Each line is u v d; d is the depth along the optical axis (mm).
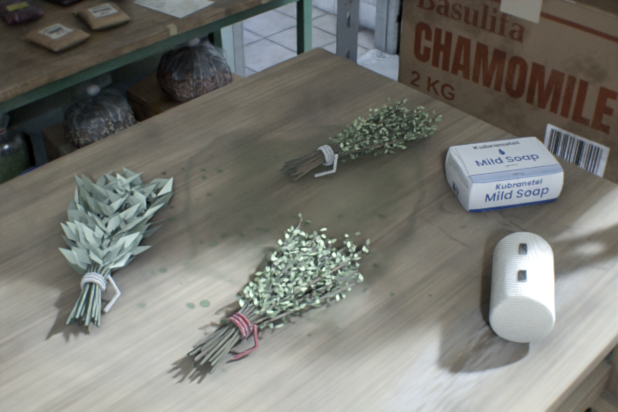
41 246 637
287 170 716
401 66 982
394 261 621
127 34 2158
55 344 549
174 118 803
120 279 605
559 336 552
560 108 844
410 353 542
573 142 853
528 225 657
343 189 700
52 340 552
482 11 858
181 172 723
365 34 4218
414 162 735
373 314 573
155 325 565
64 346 547
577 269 611
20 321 567
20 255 628
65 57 2047
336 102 828
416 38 943
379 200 686
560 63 818
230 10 2316
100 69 2113
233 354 542
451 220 663
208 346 537
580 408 738
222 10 2294
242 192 697
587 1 777
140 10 2297
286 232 651
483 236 645
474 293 590
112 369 530
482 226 656
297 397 511
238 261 622
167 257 626
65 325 564
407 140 747
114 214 632
